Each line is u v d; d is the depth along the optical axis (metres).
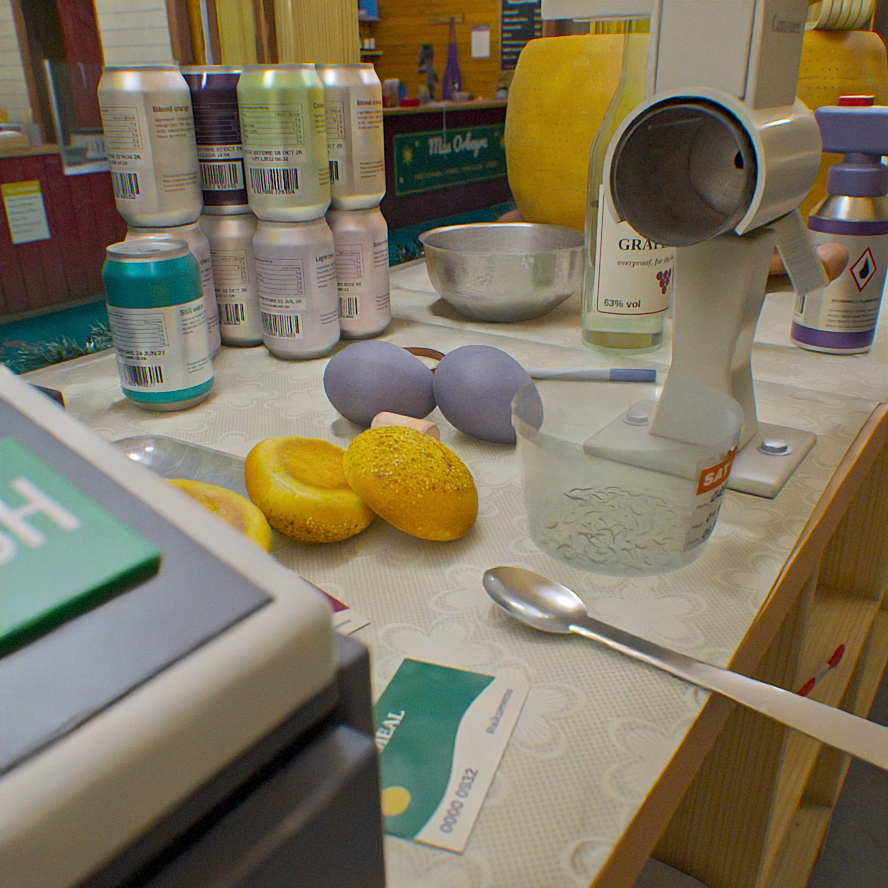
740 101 0.401
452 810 0.283
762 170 0.396
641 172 0.457
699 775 0.765
